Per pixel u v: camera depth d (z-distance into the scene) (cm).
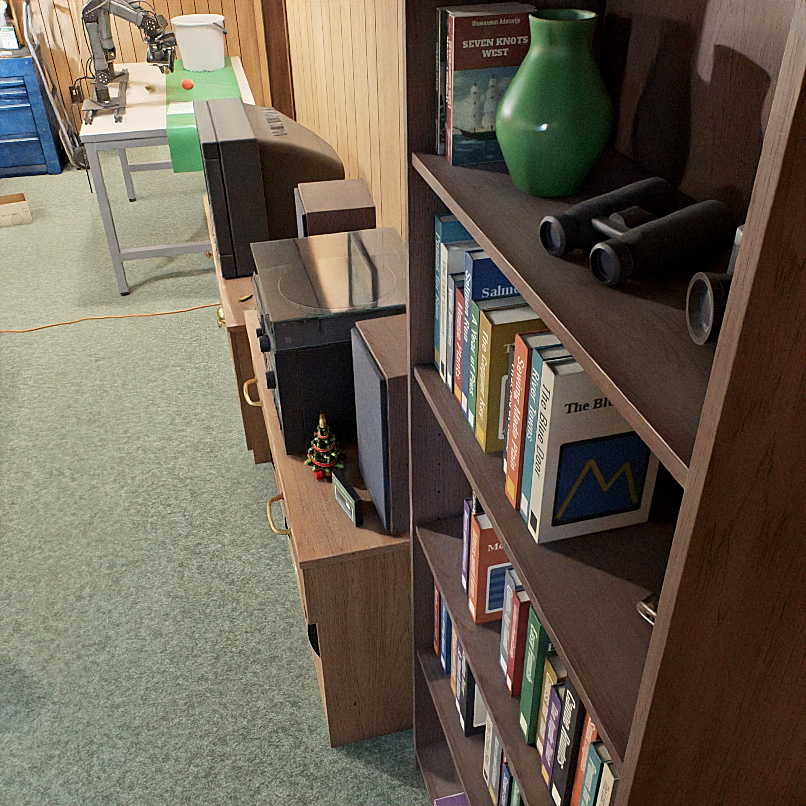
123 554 256.9
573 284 79.8
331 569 168.7
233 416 316.8
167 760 199.5
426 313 128.7
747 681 68.5
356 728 199.5
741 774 77.1
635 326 72.8
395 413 152.7
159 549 258.4
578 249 86.4
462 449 114.8
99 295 402.6
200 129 271.5
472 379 113.8
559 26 88.4
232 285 283.0
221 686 216.4
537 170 95.4
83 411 321.4
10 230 471.2
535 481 96.3
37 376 342.9
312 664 221.6
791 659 68.3
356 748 201.1
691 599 60.4
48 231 469.1
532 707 110.9
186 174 544.1
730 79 87.6
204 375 341.2
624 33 106.5
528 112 92.0
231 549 257.8
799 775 80.2
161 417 317.1
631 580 94.3
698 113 93.9
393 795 191.2
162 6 562.6
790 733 75.2
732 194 90.2
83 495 280.3
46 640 230.1
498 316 105.1
